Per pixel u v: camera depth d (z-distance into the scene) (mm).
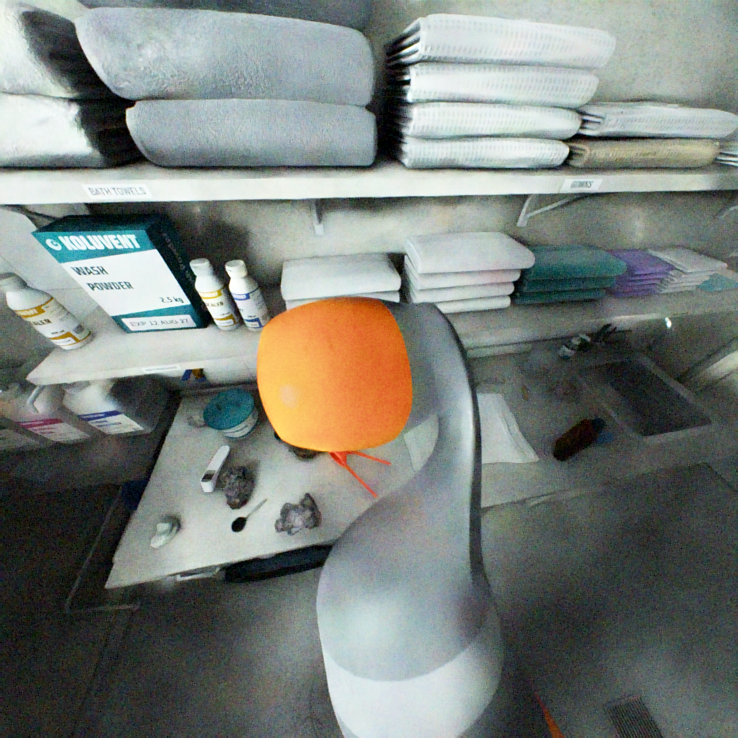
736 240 999
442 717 133
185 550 681
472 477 173
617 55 543
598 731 1036
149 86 307
